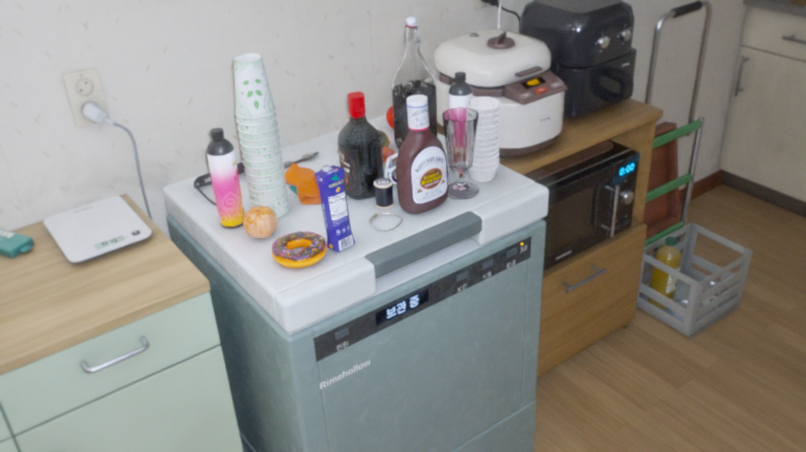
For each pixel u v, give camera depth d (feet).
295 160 6.115
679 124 10.180
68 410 4.675
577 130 7.027
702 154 10.823
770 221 10.514
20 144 5.380
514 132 6.399
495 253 5.500
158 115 5.891
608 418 7.569
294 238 4.951
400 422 5.624
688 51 9.651
